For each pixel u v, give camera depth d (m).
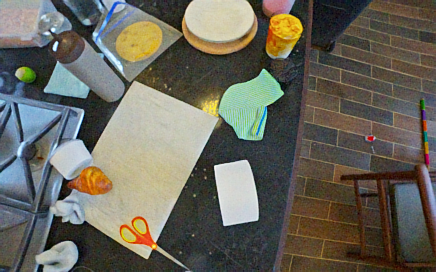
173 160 0.531
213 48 0.578
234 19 0.587
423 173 0.781
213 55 0.594
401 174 0.885
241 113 0.541
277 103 0.562
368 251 1.311
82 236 0.490
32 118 0.555
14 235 0.485
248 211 0.394
